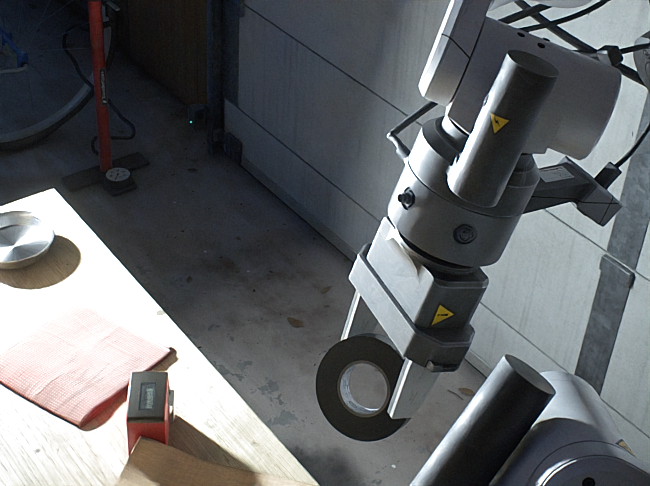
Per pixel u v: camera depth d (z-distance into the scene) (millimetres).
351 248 2848
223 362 2549
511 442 582
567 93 679
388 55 2461
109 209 3024
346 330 847
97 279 1399
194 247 2901
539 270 2263
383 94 2522
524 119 651
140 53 3670
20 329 1316
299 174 2950
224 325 2654
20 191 3076
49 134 3275
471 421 586
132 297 1374
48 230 1447
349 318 841
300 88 2811
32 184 3107
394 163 2571
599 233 2087
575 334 2232
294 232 2975
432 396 2488
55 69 3662
